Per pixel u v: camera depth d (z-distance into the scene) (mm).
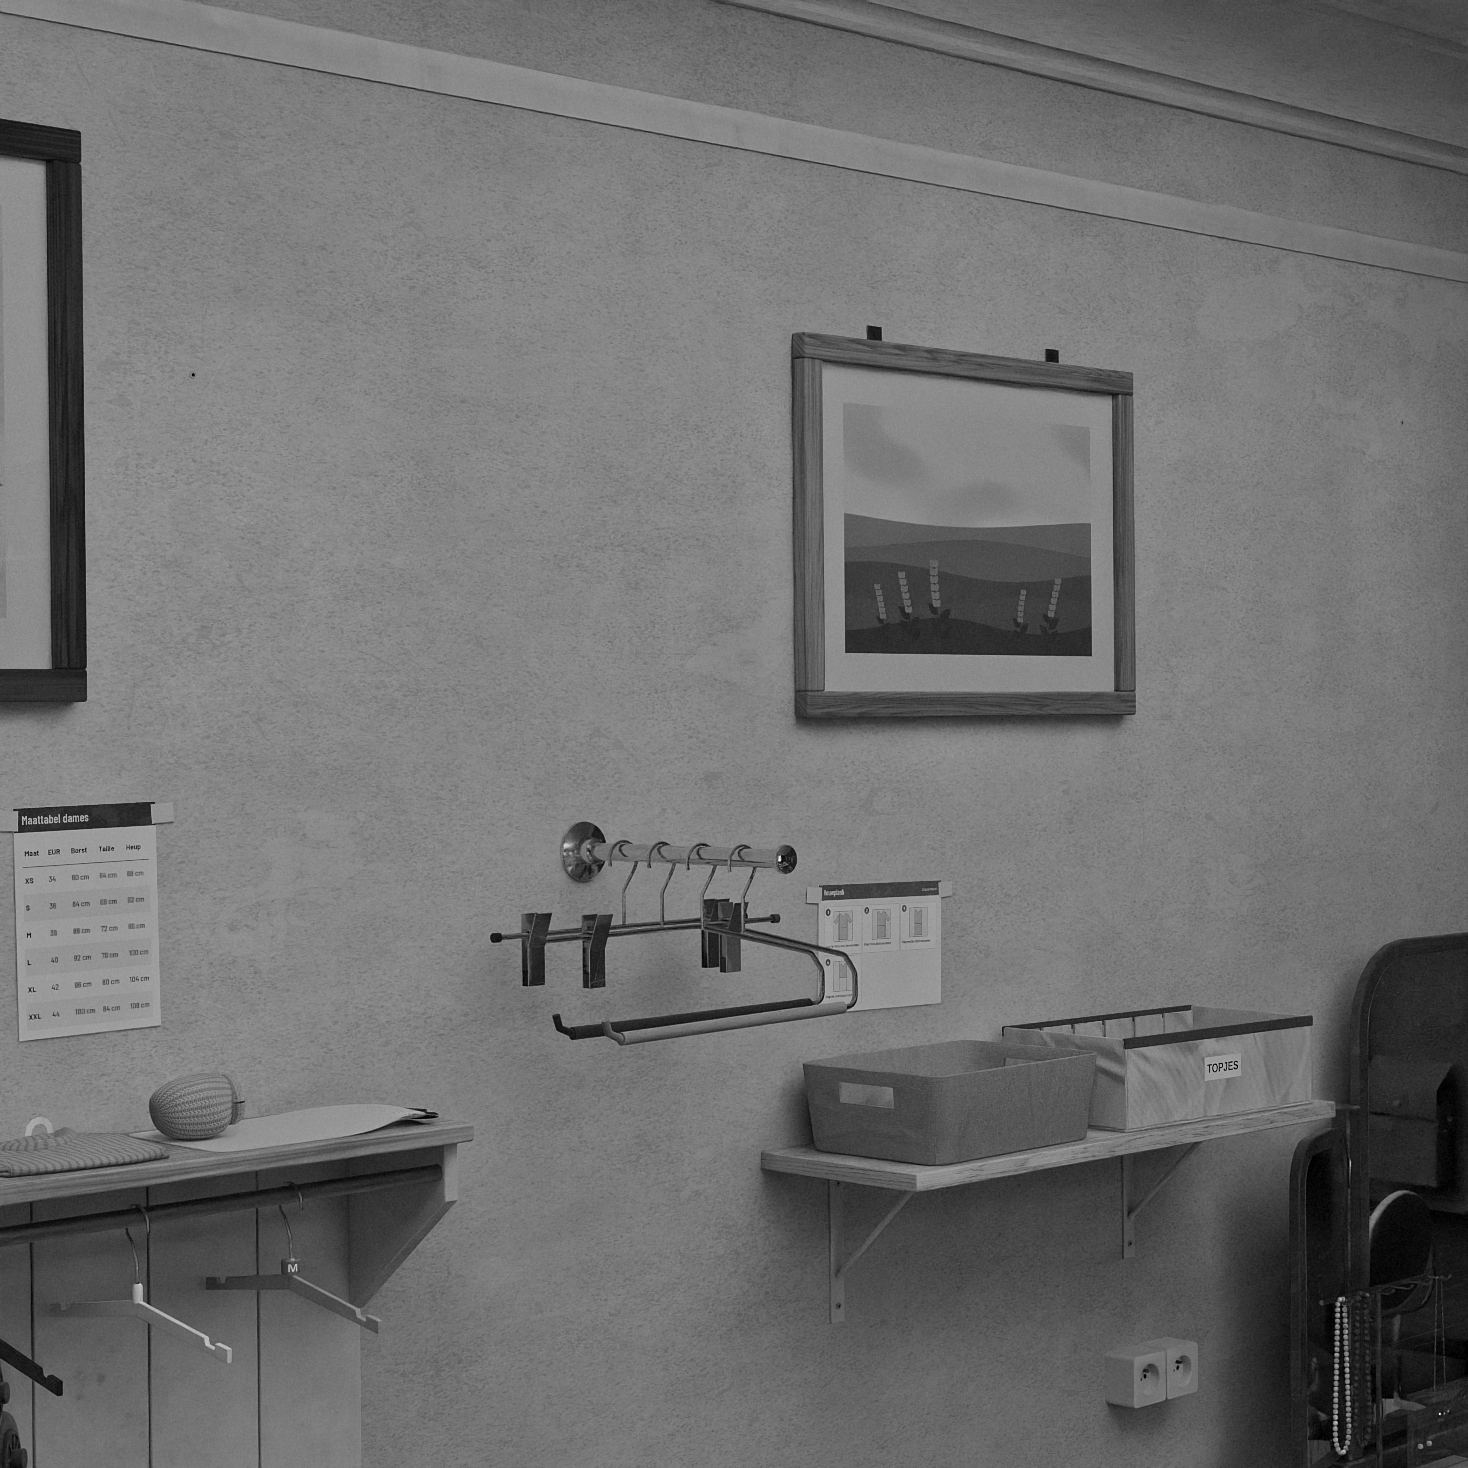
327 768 2793
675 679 3115
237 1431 2700
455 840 2903
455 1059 2903
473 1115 2919
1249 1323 3848
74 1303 2524
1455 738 4204
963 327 3445
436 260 2886
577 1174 3017
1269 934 3880
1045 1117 3208
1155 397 3706
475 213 2922
